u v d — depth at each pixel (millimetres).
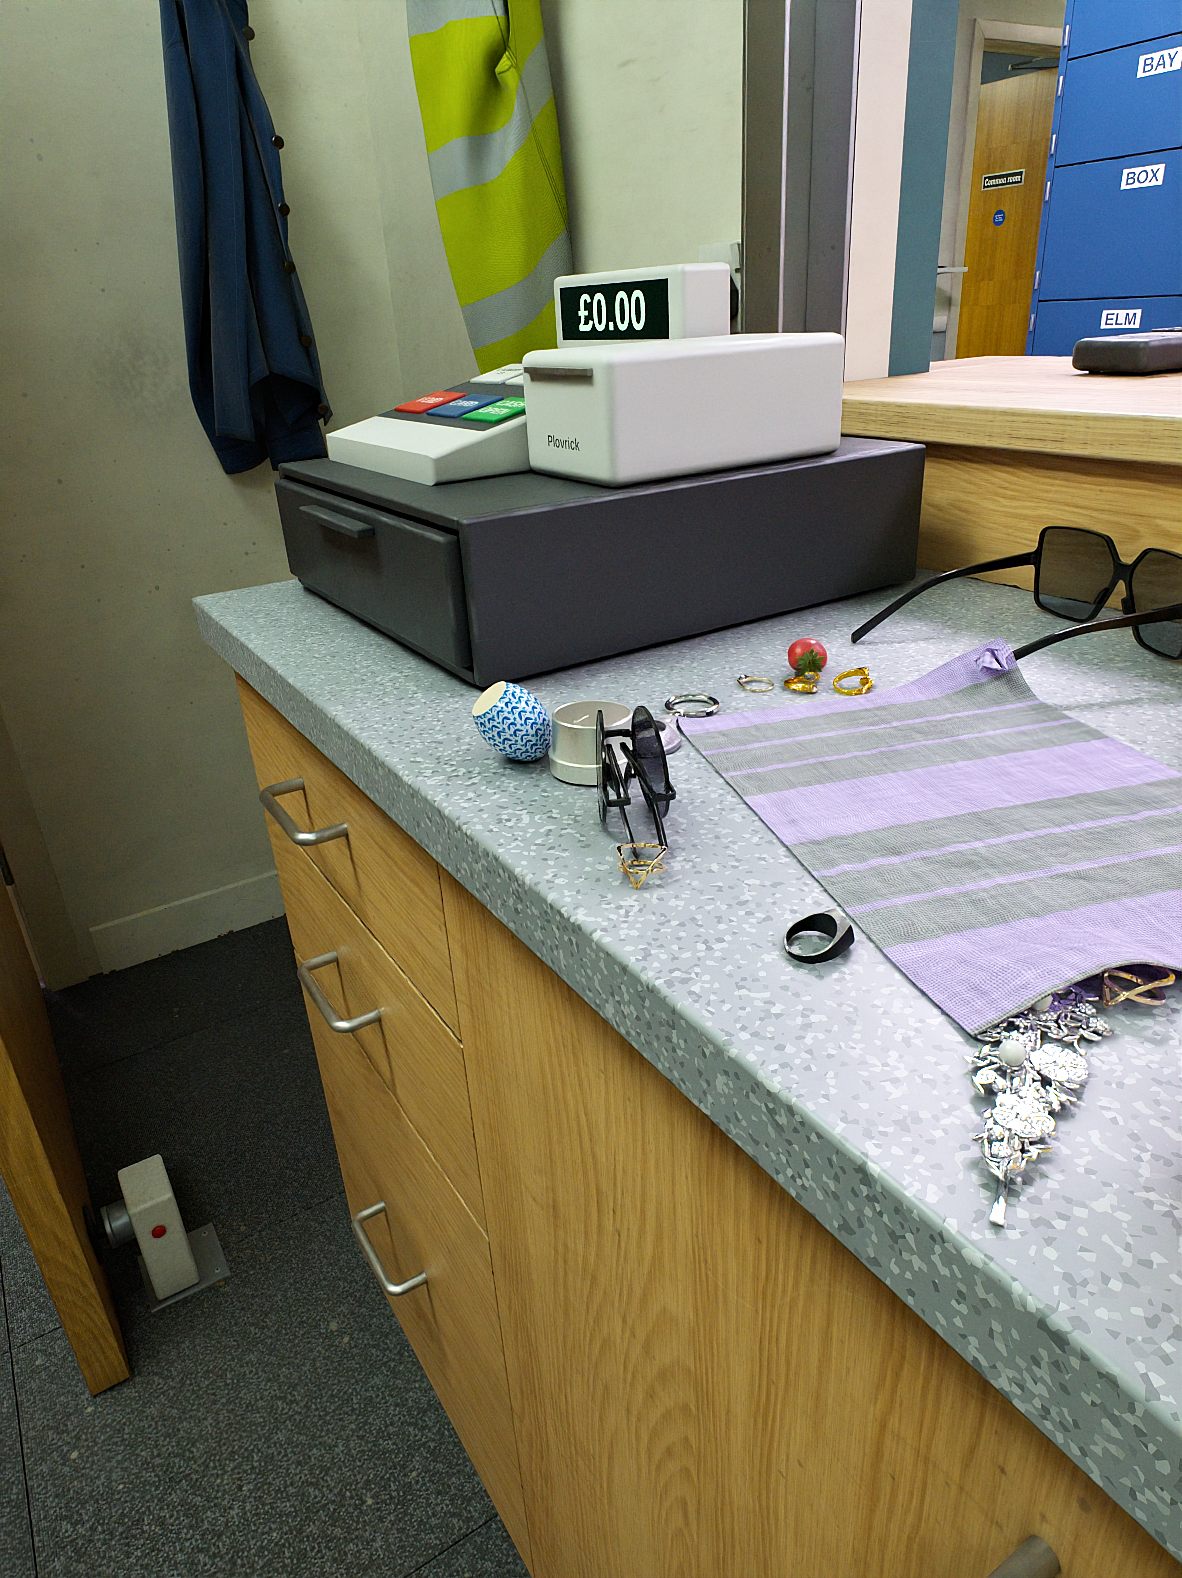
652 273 777
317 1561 1008
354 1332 1234
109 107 1521
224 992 1879
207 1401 1164
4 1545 1036
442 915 595
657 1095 412
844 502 724
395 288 1804
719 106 1041
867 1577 372
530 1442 753
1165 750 494
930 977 339
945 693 570
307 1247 1351
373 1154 983
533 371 668
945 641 664
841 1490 371
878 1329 322
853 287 968
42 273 1545
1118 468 678
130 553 1740
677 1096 397
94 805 1848
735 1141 327
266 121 1514
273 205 1552
